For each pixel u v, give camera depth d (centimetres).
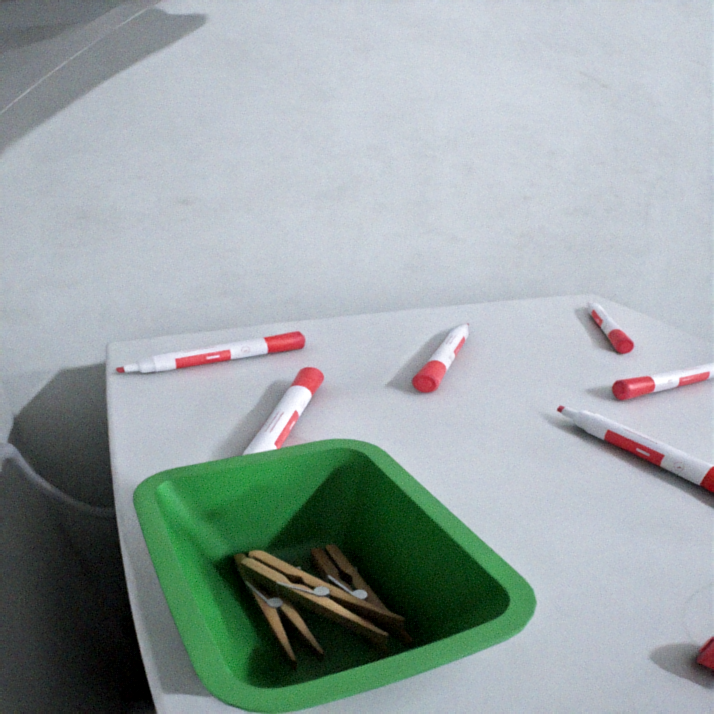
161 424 37.8
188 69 47.0
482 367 46.8
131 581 23.6
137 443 35.4
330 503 25.8
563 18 54.3
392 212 62.1
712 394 41.2
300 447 25.5
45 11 38.6
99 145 48.4
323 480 25.6
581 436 35.9
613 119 64.2
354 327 56.0
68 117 45.8
